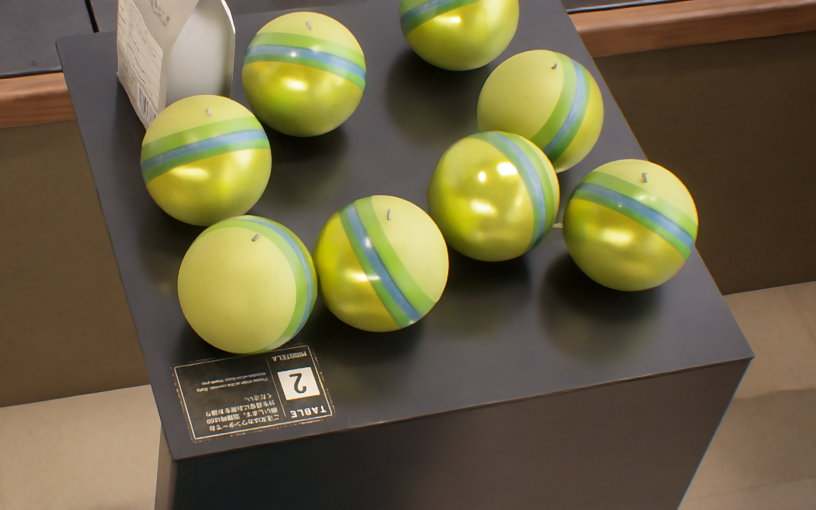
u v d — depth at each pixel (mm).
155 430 1840
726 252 1962
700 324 1083
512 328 1069
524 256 1107
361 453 1035
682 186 1063
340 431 1010
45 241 1660
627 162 1067
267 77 1108
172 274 1073
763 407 1928
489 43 1166
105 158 1130
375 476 1059
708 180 1851
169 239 1091
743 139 1813
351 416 1016
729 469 1871
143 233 1092
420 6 1165
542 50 1128
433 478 1079
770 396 1939
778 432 1908
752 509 1840
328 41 1108
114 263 1710
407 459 1054
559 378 1047
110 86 1173
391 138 1164
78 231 1661
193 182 1047
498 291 1087
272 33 1115
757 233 1949
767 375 1958
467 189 1048
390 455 1045
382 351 1049
